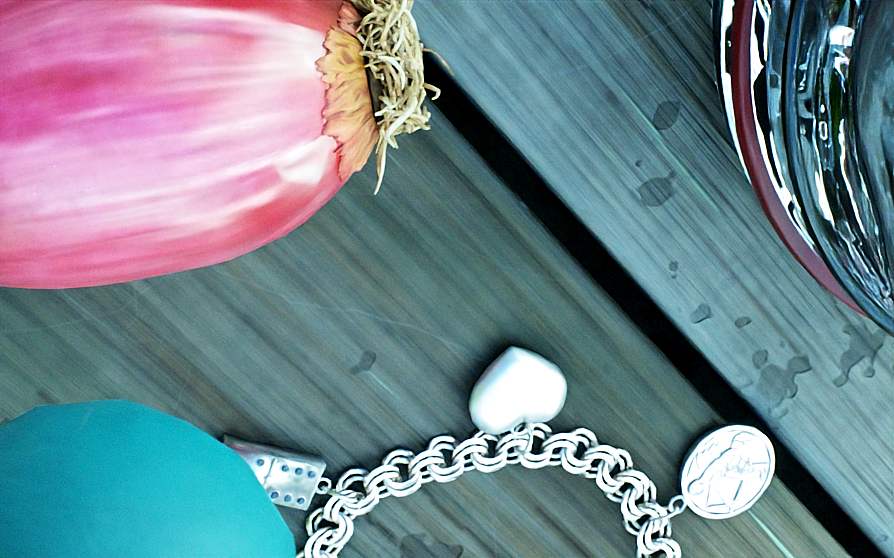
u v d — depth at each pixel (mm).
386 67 206
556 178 261
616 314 272
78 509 54
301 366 259
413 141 251
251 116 198
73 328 247
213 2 198
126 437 57
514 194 261
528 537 282
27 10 199
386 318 260
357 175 251
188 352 253
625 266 271
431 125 251
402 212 255
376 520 273
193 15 197
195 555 55
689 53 259
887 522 302
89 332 248
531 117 255
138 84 195
